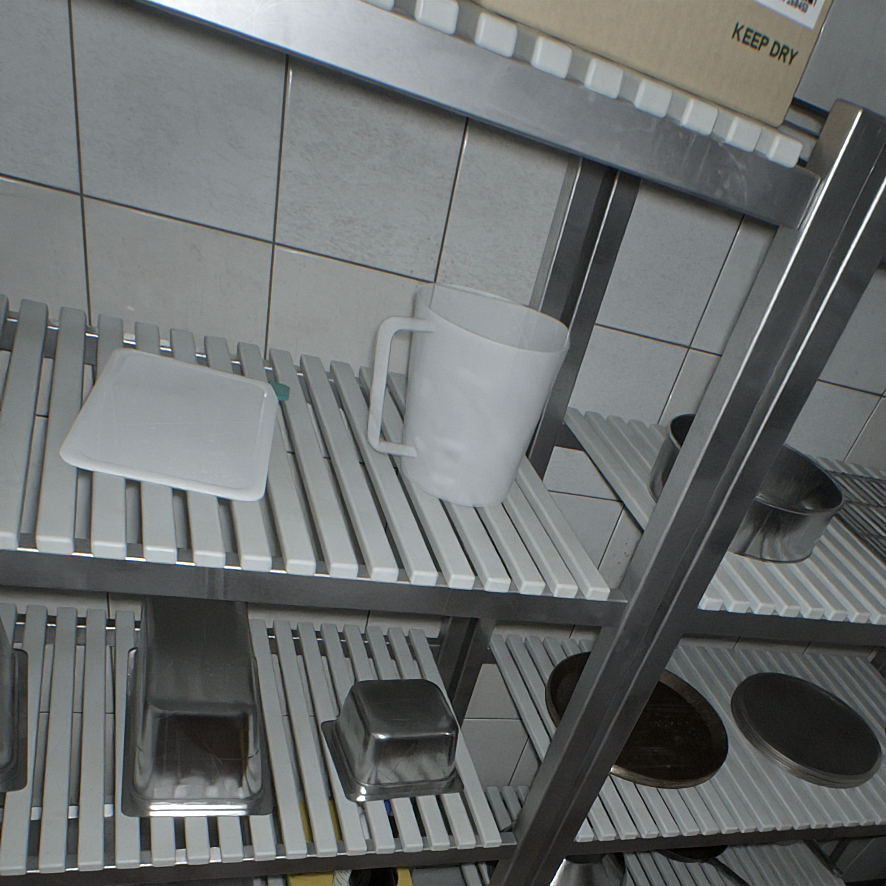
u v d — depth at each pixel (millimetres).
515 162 967
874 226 641
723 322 1193
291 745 1558
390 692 1110
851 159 599
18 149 829
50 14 767
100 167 858
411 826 1089
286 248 962
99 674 1109
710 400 735
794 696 1598
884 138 595
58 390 785
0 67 783
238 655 993
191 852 958
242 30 456
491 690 1611
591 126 540
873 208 631
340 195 939
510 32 489
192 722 917
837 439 1412
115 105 827
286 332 1028
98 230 897
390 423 961
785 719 1534
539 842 1148
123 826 955
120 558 658
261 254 959
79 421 737
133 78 816
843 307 684
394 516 813
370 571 745
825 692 1635
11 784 946
